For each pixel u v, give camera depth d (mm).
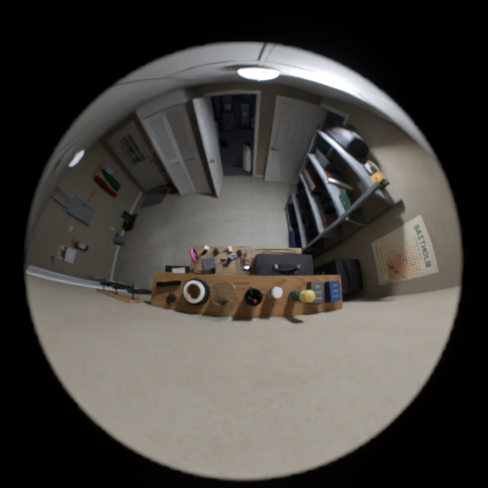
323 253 1671
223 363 158
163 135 1045
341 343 176
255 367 149
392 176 364
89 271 1309
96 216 1377
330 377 90
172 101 537
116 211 1956
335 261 880
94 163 820
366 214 789
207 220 2331
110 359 72
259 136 1605
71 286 280
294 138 1451
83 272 1145
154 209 2499
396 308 237
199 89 597
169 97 461
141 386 60
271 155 1906
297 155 1814
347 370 90
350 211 676
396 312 203
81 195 831
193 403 64
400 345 66
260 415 55
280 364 152
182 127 1009
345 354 131
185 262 2092
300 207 1793
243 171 2785
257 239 2197
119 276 2013
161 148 1274
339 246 1287
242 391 93
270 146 1699
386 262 596
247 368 146
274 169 2264
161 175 2339
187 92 520
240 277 614
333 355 142
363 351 115
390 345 85
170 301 543
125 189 2060
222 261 1175
